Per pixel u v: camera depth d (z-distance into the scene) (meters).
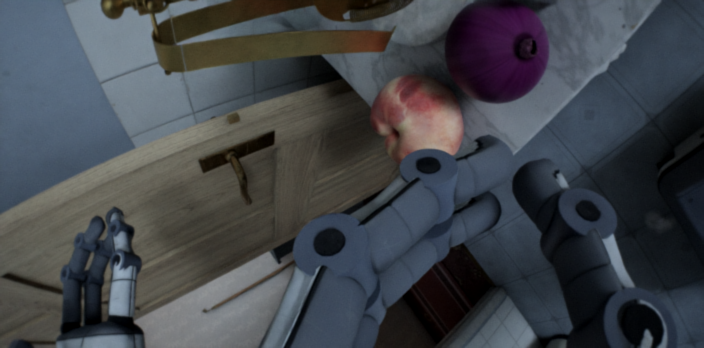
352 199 1.326
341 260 0.055
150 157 0.365
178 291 0.922
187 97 0.499
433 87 0.220
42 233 0.293
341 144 0.762
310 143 0.624
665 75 0.476
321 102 0.515
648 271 0.669
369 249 0.058
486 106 0.231
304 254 0.058
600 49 0.133
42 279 0.373
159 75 0.420
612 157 0.704
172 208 0.514
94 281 0.192
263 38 0.155
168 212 0.515
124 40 0.328
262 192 0.714
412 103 0.216
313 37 0.172
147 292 0.778
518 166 1.043
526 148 0.982
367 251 0.057
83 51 0.296
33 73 0.255
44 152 0.351
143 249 0.560
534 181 0.075
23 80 0.248
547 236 0.070
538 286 1.146
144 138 0.500
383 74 0.323
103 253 0.203
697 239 0.388
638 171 0.638
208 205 0.597
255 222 0.822
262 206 0.789
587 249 0.053
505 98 0.163
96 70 0.329
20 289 0.324
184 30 0.155
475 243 1.421
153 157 0.367
